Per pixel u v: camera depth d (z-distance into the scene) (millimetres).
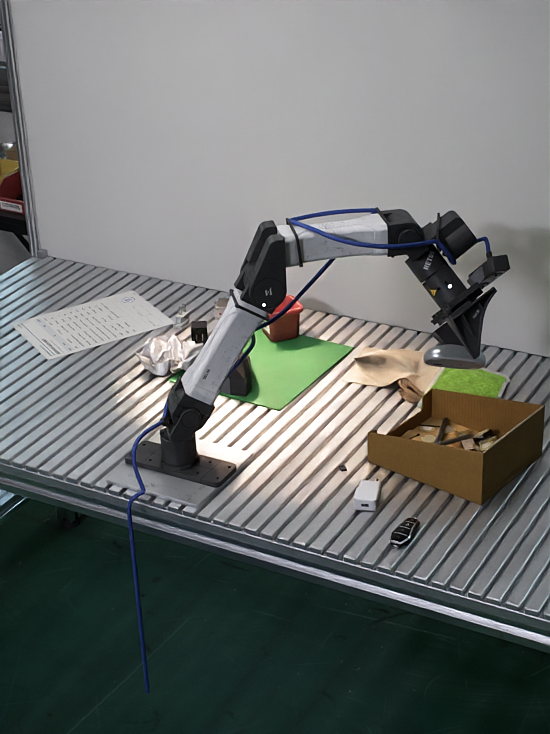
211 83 2984
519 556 2268
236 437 2633
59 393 2808
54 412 2744
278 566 2383
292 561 2362
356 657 3218
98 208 3282
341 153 2901
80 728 3045
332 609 3377
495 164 2742
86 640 3308
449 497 2435
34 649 3286
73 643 3300
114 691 3146
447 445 2564
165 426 2496
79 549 3636
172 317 3096
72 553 3621
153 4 2971
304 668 3191
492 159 2741
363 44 2772
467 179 2785
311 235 2363
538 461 2540
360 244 2327
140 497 2463
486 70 2669
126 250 3294
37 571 3558
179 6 2942
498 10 2608
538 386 2774
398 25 2719
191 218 3161
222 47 2933
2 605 3439
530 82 2637
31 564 3585
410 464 2471
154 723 3050
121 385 2828
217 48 2940
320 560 2316
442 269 2429
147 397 2780
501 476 2428
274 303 2379
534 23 2585
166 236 3218
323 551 2313
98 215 3291
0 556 3621
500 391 2733
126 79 3087
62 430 2678
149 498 2460
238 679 3166
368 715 3047
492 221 2797
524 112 2668
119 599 3443
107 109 3147
